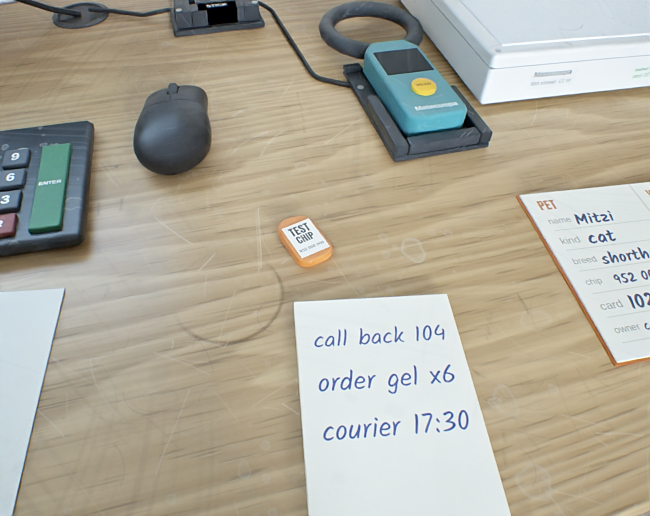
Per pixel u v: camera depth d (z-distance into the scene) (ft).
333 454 0.918
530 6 1.730
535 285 1.211
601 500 0.899
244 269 1.215
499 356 1.086
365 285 1.196
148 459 0.925
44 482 0.891
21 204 1.257
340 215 1.339
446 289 1.196
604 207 1.377
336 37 1.759
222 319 1.124
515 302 1.178
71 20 1.973
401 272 1.224
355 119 1.610
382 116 1.526
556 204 1.378
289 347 1.085
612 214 1.360
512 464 0.939
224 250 1.251
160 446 0.942
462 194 1.405
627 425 0.992
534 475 0.927
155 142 1.352
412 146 1.449
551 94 1.678
